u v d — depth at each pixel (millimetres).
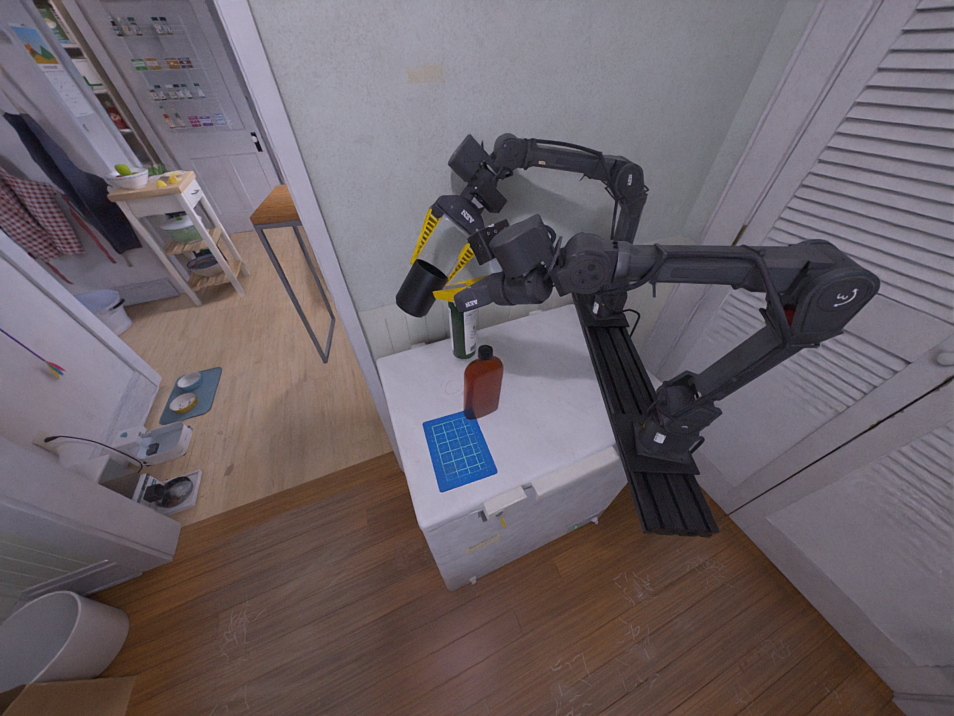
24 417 1245
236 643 1097
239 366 2100
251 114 3104
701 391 514
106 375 1664
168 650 1087
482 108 674
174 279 2696
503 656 1060
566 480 667
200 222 2294
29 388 1293
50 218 2096
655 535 1314
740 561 1239
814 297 349
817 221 848
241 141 3209
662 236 1168
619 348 877
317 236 696
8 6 1721
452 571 945
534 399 805
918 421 769
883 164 717
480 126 696
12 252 1362
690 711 960
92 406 1538
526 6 592
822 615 1104
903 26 637
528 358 914
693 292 1198
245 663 1060
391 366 903
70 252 2234
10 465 857
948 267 673
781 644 1063
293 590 1206
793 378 996
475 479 655
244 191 3488
